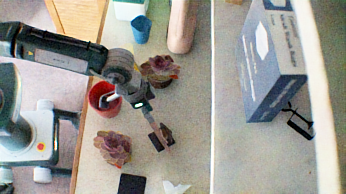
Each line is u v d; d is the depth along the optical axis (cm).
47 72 209.5
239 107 54.3
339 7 18.1
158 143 98.6
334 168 13.7
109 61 70.0
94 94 99.2
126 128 101.7
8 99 109.8
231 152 50.7
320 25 17.3
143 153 98.4
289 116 54.0
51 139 142.7
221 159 50.1
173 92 108.2
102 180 93.8
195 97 107.8
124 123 102.4
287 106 54.9
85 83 207.5
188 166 97.4
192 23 106.7
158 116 104.1
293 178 49.2
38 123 145.6
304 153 51.2
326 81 15.6
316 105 16.4
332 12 17.8
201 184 95.1
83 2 164.4
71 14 175.4
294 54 39.3
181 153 99.1
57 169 147.5
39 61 68.4
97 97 101.7
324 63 16.1
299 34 40.8
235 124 52.9
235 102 54.7
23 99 199.7
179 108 105.8
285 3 43.1
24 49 65.2
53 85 205.5
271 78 41.0
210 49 116.7
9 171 141.6
